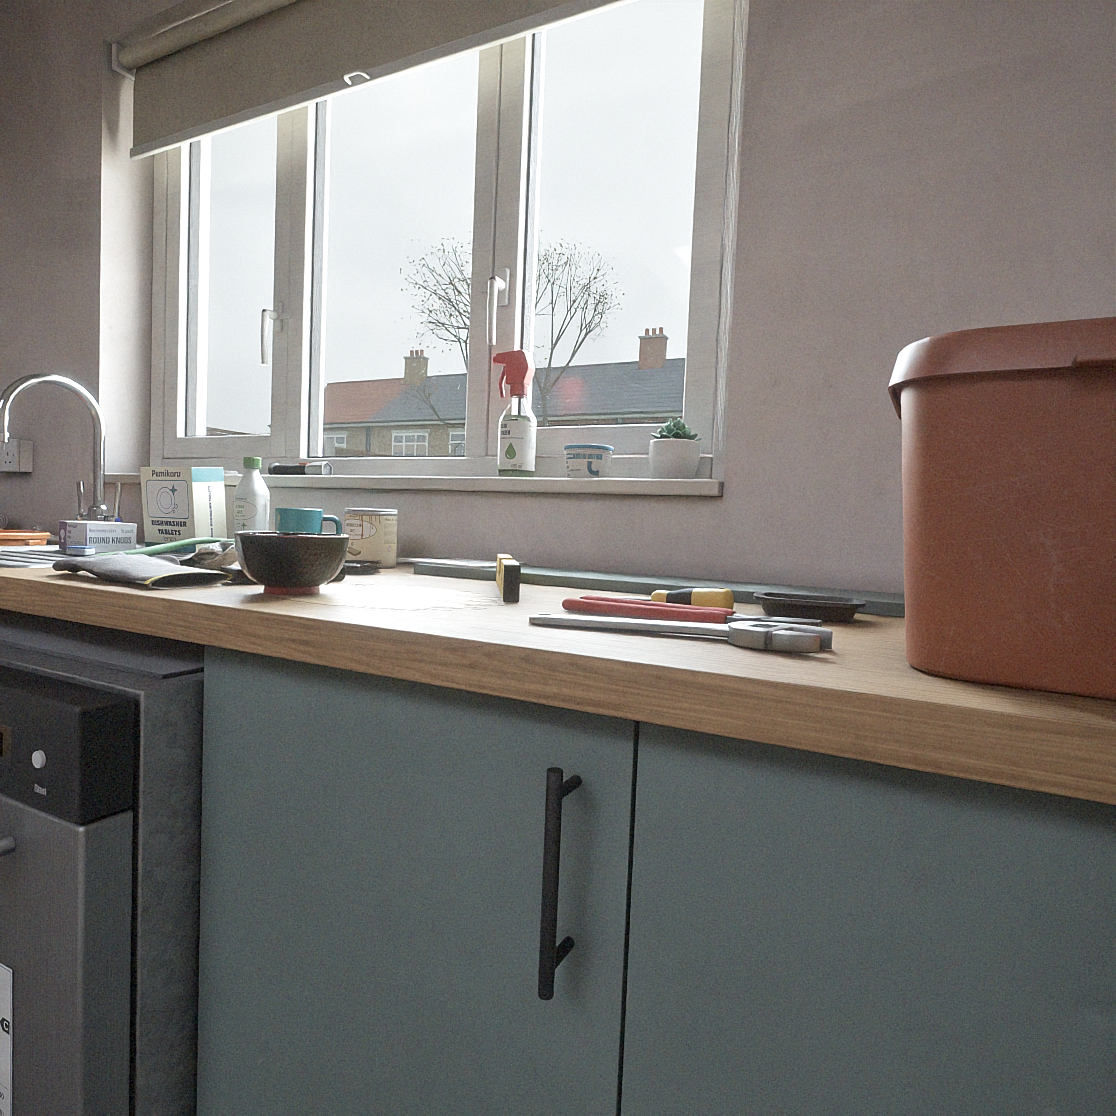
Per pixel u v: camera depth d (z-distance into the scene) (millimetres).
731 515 1055
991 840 413
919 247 934
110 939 667
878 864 442
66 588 771
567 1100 547
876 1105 446
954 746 386
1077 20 851
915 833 432
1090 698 417
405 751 612
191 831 735
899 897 437
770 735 431
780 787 468
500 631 574
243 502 1350
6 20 1922
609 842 525
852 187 969
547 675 501
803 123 996
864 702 406
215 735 725
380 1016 632
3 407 1404
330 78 1471
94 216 1761
